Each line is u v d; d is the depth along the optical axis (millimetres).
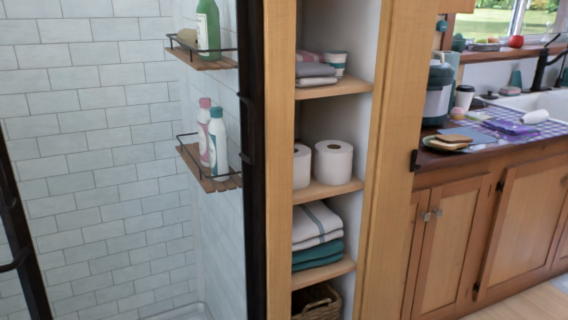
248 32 922
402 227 1275
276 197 1035
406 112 1112
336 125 1310
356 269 1325
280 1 860
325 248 1300
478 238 1836
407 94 1090
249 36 920
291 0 870
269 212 1042
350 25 1159
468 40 2348
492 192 1758
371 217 1219
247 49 930
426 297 1796
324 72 1046
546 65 2323
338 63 1132
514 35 2349
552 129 1801
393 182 1186
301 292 1686
